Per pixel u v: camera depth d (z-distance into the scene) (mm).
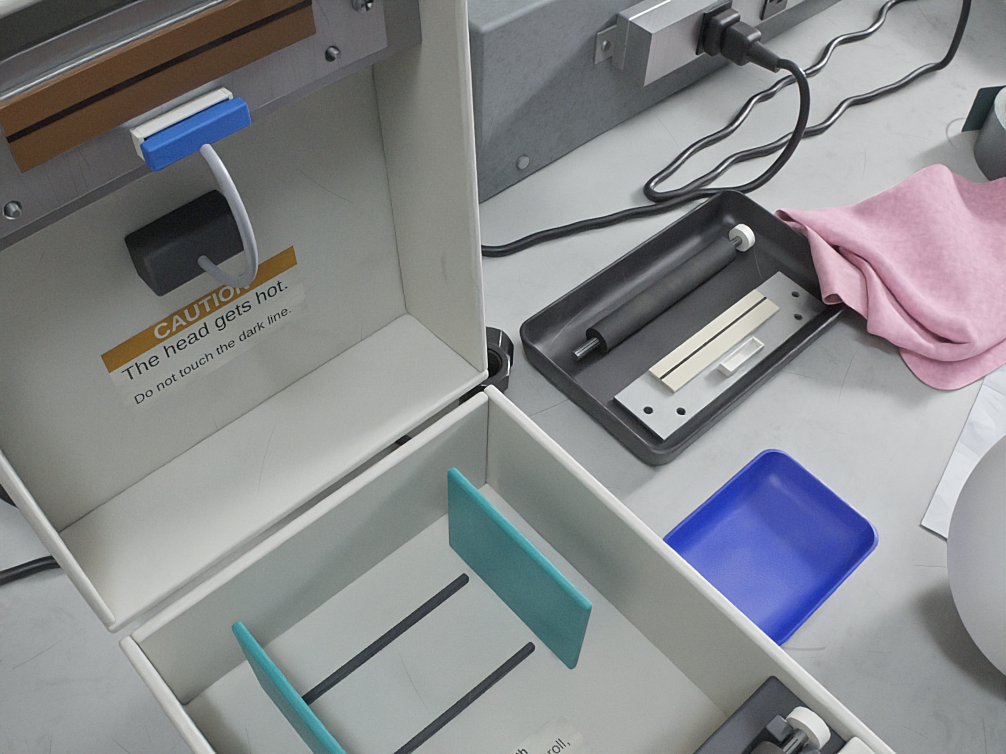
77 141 266
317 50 308
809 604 489
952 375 591
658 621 448
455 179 376
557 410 569
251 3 278
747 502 531
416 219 419
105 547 398
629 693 453
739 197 651
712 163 705
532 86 624
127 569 391
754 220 650
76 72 254
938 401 581
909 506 536
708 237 653
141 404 397
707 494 538
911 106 758
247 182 370
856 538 513
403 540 492
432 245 421
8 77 247
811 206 681
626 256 611
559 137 682
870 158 716
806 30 817
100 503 412
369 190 417
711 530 519
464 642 466
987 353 601
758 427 566
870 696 469
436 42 335
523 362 590
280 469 422
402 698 449
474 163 365
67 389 366
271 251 399
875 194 666
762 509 528
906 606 499
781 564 508
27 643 473
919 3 856
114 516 408
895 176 705
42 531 320
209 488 416
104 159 278
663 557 410
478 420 464
